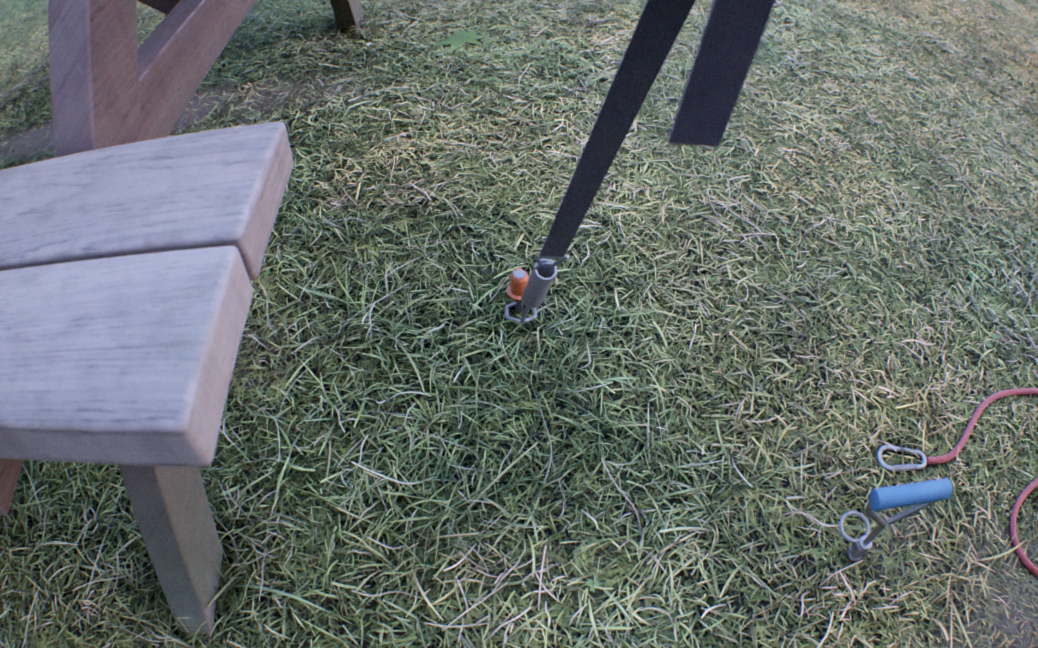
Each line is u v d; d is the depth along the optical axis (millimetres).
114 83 459
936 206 1093
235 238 361
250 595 661
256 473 754
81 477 724
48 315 321
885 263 992
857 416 811
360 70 1320
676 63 1365
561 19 1487
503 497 736
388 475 751
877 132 1243
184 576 597
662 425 804
